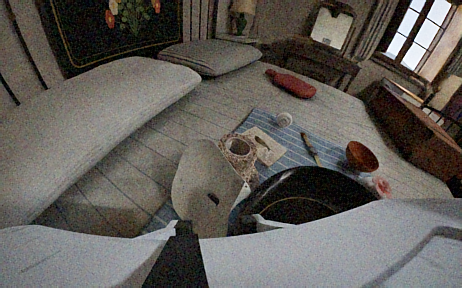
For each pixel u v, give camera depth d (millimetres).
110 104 270
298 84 714
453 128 995
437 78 1038
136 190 270
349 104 804
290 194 289
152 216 241
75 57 395
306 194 292
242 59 778
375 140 549
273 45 2064
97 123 242
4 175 113
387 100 684
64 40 329
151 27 645
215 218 222
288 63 2144
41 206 150
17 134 154
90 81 299
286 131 469
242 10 1133
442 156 365
